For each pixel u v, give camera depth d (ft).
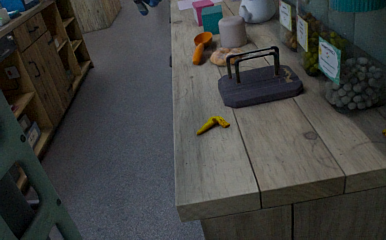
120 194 6.084
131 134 7.795
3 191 0.726
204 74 2.786
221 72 2.756
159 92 9.432
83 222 5.649
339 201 1.612
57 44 9.746
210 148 1.901
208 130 2.061
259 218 1.645
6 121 0.721
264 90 2.226
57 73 8.910
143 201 5.815
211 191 1.608
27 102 7.266
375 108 1.925
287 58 2.744
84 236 5.372
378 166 1.526
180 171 1.780
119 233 5.292
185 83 2.707
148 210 5.607
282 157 1.717
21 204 0.783
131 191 6.098
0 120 0.712
